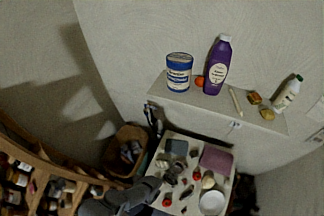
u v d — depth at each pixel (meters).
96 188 0.770
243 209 0.936
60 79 0.506
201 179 0.629
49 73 0.423
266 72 0.331
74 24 0.438
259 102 0.374
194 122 0.812
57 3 0.263
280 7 0.129
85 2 0.343
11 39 0.139
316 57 0.133
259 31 0.240
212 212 0.469
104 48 0.583
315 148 0.354
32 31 0.228
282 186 0.598
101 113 0.957
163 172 0.679
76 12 0.400
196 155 0.706
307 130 0.345
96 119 0.913
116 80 0.790
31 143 0.346
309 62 0.171
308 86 0.227
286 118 0.408
